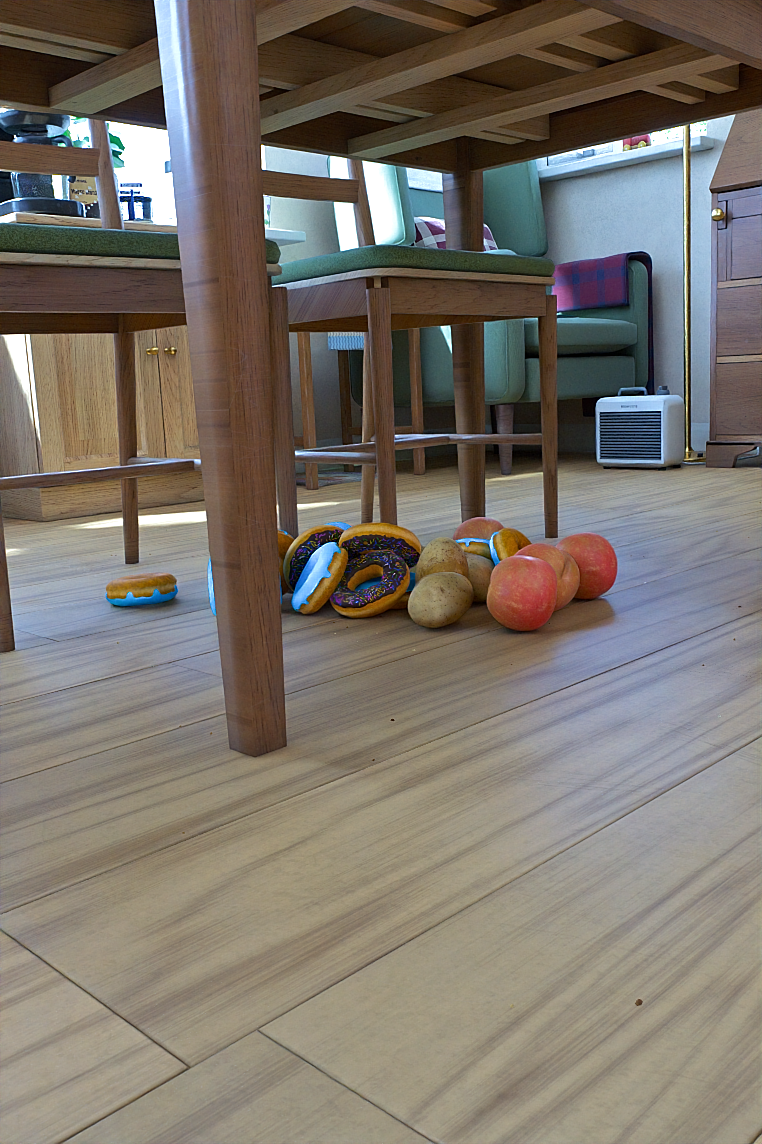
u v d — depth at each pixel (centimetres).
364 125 171.4
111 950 54.0
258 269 76.3
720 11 120.1
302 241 323.7
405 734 84.8
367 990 49.2
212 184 72.7
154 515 245.7
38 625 132.3
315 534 133.9
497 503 236.8
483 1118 40.4
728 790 70.4
